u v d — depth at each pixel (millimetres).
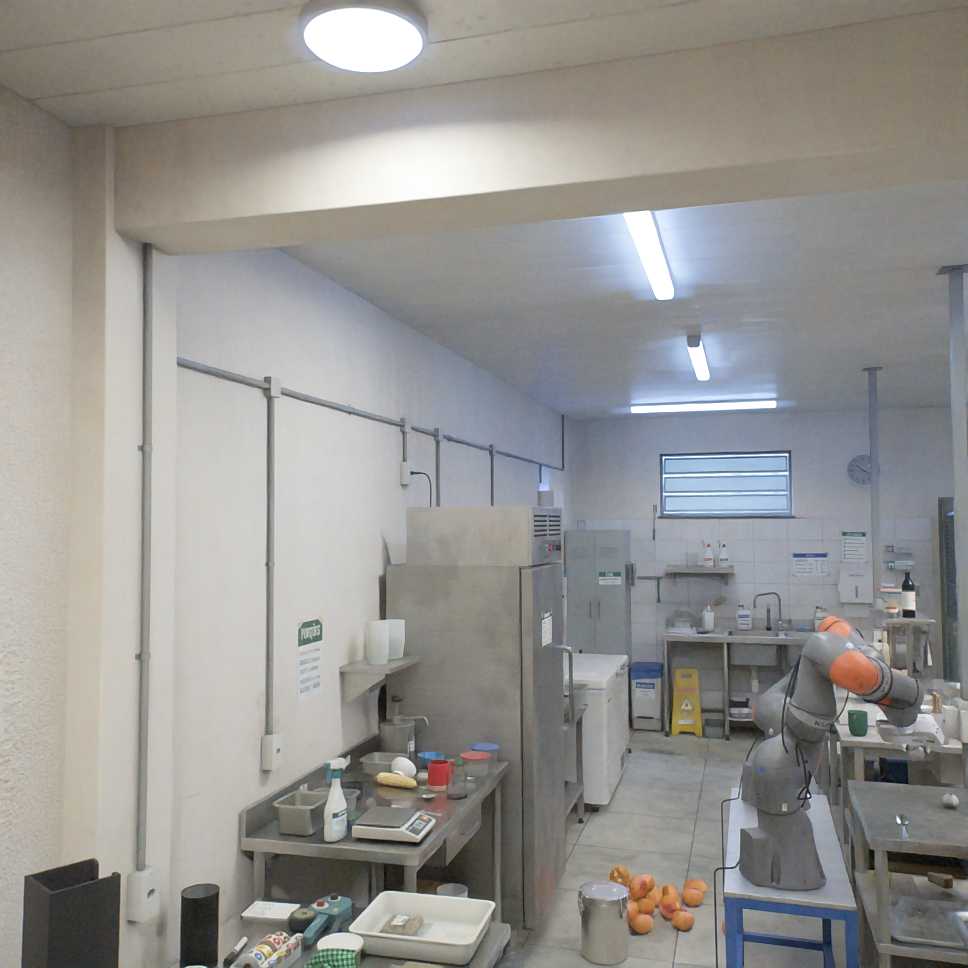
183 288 2836
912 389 7195
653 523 8812
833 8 1860
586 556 8604
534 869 4025
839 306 4399
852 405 8153
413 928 2696
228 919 3030
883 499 8379
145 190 2359
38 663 2239
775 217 3106
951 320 3747
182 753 2793
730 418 8762
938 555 8243
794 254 3536
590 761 6039
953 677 7969
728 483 8816
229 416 3072
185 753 2808
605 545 8564
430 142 2157
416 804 3430
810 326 4840
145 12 1859
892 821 3239
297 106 2253
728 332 4971
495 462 6345
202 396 2922
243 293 3174
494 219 2300
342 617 3901
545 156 2082
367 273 3757
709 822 5901
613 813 6079
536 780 4081
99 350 2342
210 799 2935
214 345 2994
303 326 3601
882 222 3174
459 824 3412
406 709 4207
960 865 3817
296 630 3502
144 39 1961
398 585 4241
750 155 1962
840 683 2872
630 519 8970
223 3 1826
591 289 4032
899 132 1886
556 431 8437
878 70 1901
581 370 6171
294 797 3243
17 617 2177
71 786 2313
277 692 3355
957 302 3741
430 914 2824
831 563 8467
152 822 2491
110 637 2335
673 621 8402
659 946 4198
